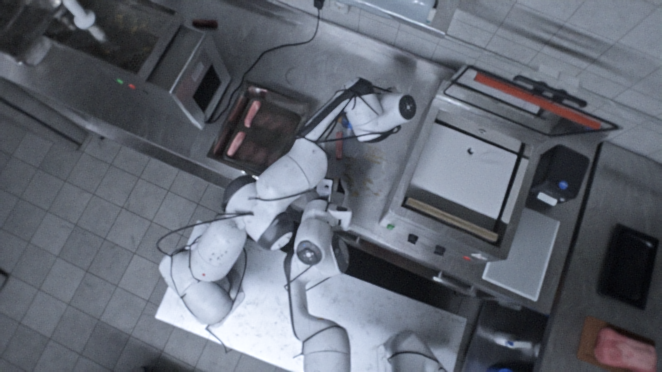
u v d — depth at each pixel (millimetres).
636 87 1201
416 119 1501
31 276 2209
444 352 1449
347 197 1425
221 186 2146
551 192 1346
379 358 1432
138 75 1151
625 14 995
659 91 1175
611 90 1257
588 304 1347
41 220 2286
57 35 1224
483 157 1273
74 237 2266
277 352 1441
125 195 2330
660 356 1309
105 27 1232
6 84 1755
